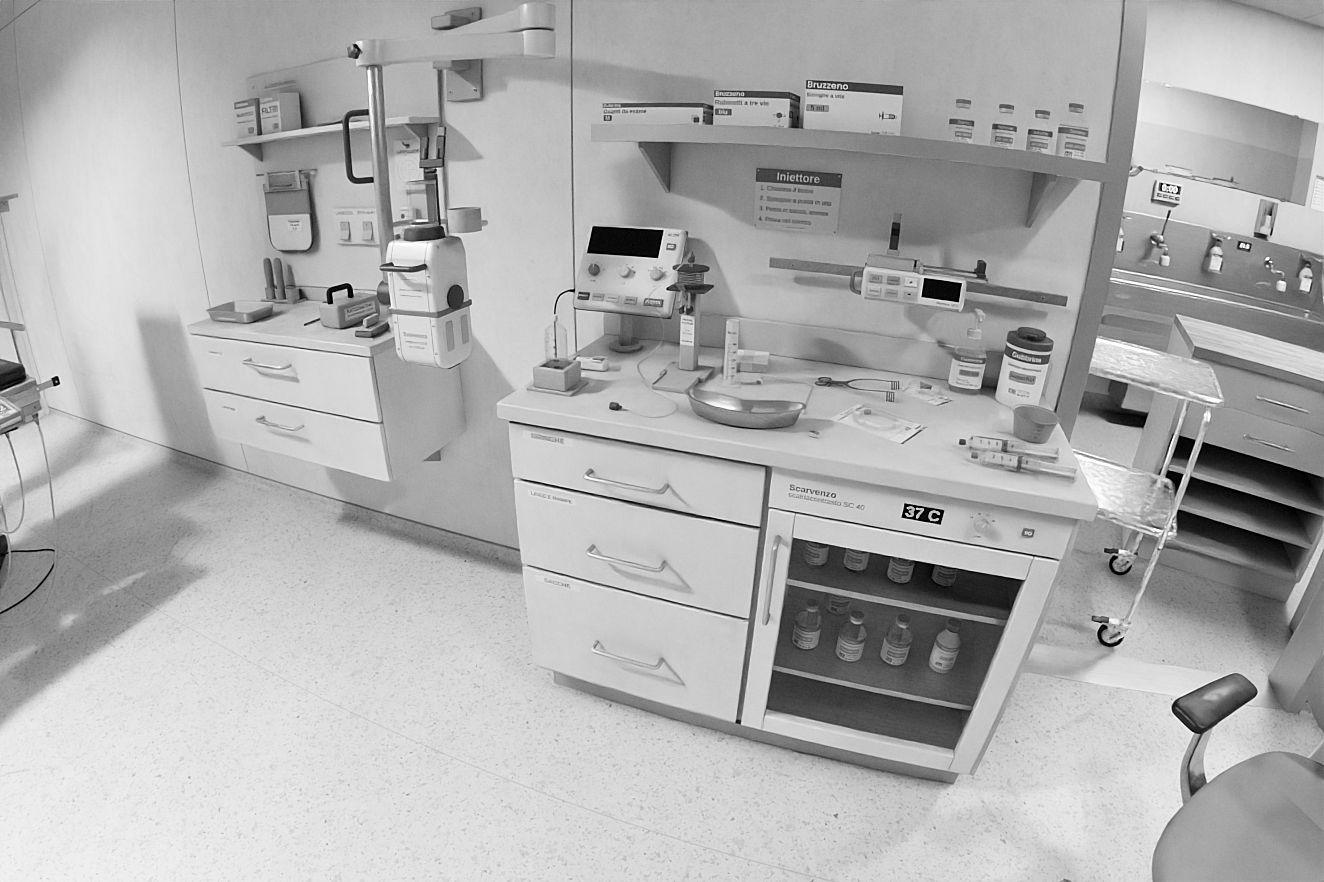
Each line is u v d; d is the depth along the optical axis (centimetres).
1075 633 198.0
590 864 131.5
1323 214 284.9
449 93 170.4
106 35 209.3
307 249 208.2
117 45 209.1
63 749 138.1
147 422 302.0
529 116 167.6
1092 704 168.8
